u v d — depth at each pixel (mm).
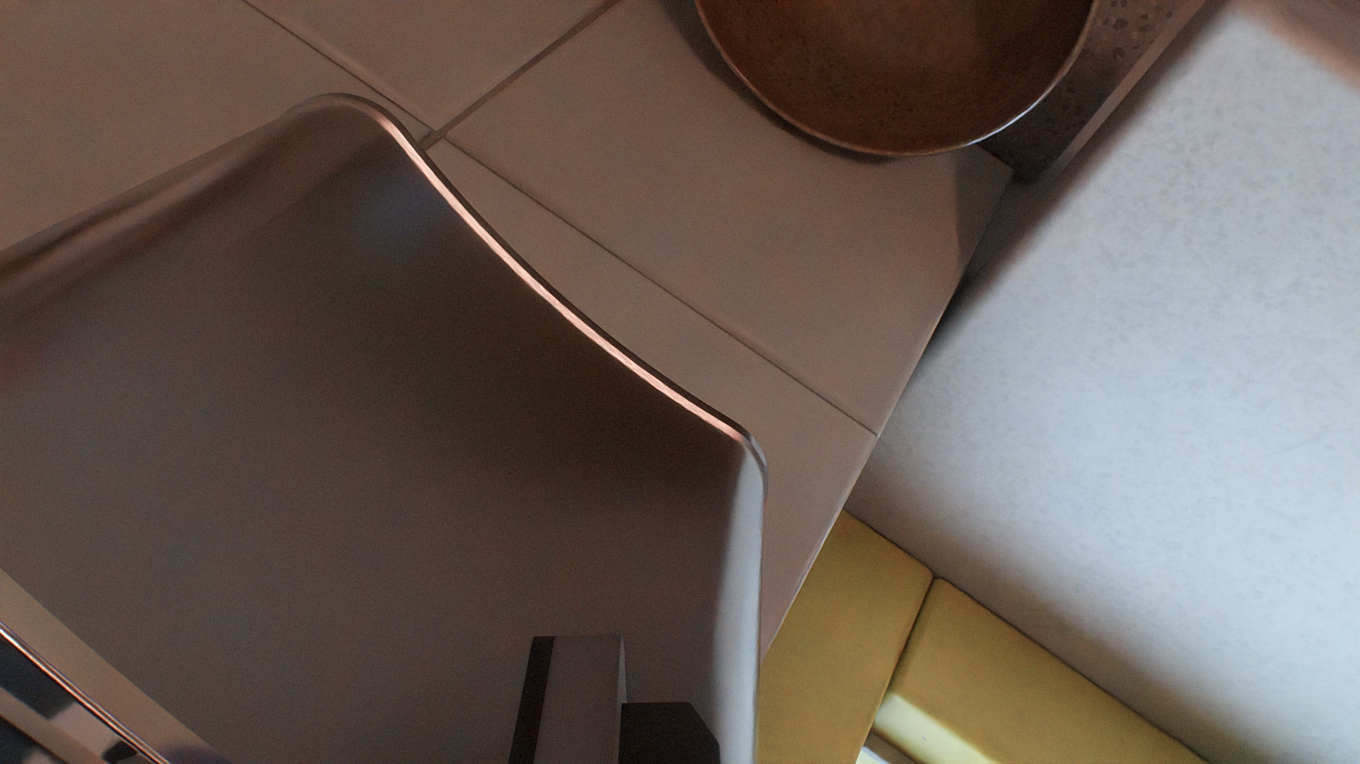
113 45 294
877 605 401
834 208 361
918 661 394
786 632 381
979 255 388
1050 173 435
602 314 299
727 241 334
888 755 398
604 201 326
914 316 344
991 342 354
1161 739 412
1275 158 286
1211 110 286
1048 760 389
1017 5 357
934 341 367
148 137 280
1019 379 358
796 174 365
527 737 77
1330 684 372
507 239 303
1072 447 363
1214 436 339
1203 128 289
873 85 374
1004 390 362
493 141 324
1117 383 343
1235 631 377
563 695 81
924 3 377
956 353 362
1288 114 279
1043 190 426
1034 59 341
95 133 275
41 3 293
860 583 405
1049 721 399
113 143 275
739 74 362
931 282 357
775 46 372
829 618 391
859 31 381
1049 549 392
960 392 371
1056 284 333
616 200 328
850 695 376
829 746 362
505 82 345
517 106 336
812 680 374
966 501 396
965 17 370
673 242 326
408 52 333
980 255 388
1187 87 285
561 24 367
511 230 305
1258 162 288
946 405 376
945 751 390
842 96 372
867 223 363
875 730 401
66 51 287
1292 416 324
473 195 308
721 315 316
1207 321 319
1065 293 333
